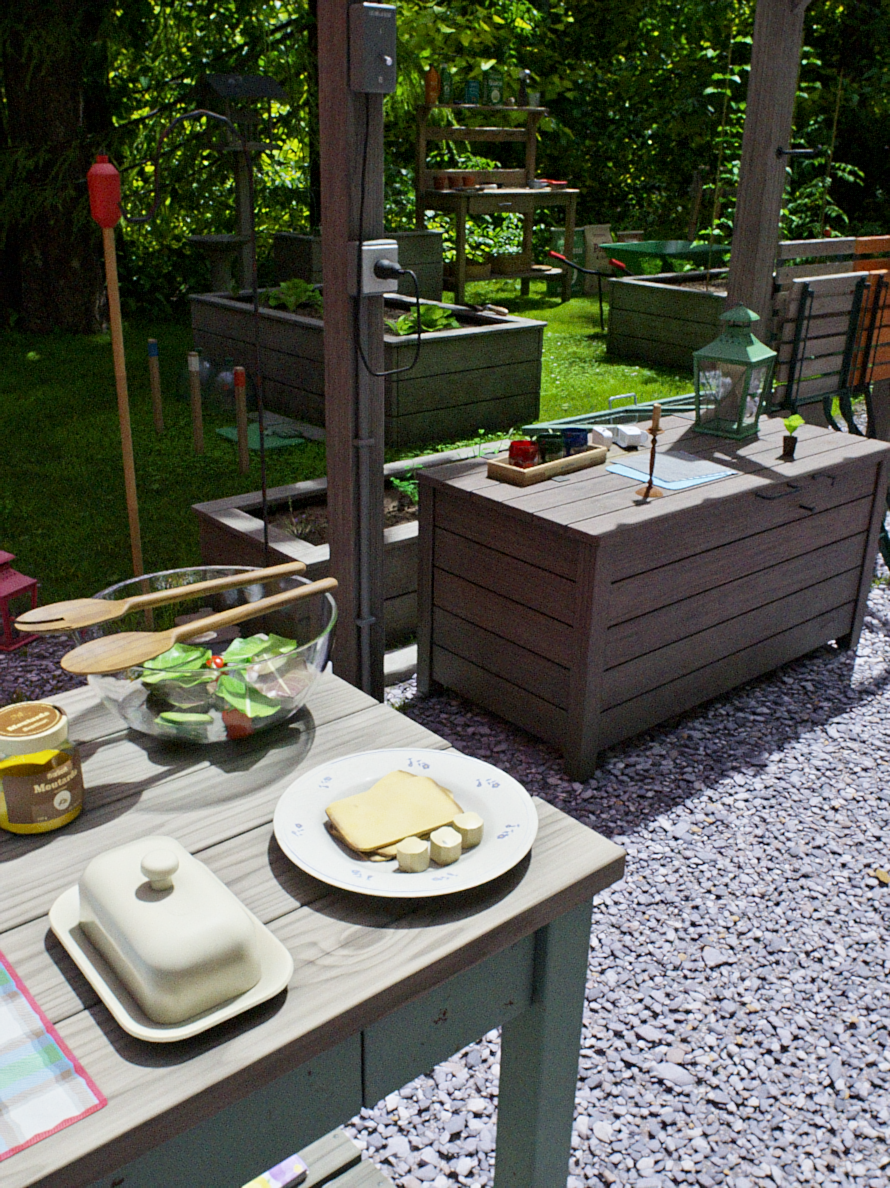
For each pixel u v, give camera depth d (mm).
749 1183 1434
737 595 2523
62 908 729
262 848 820
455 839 792
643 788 2347
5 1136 577
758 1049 1656
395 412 4642
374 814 830
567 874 798
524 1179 920
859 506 2771
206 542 3043
